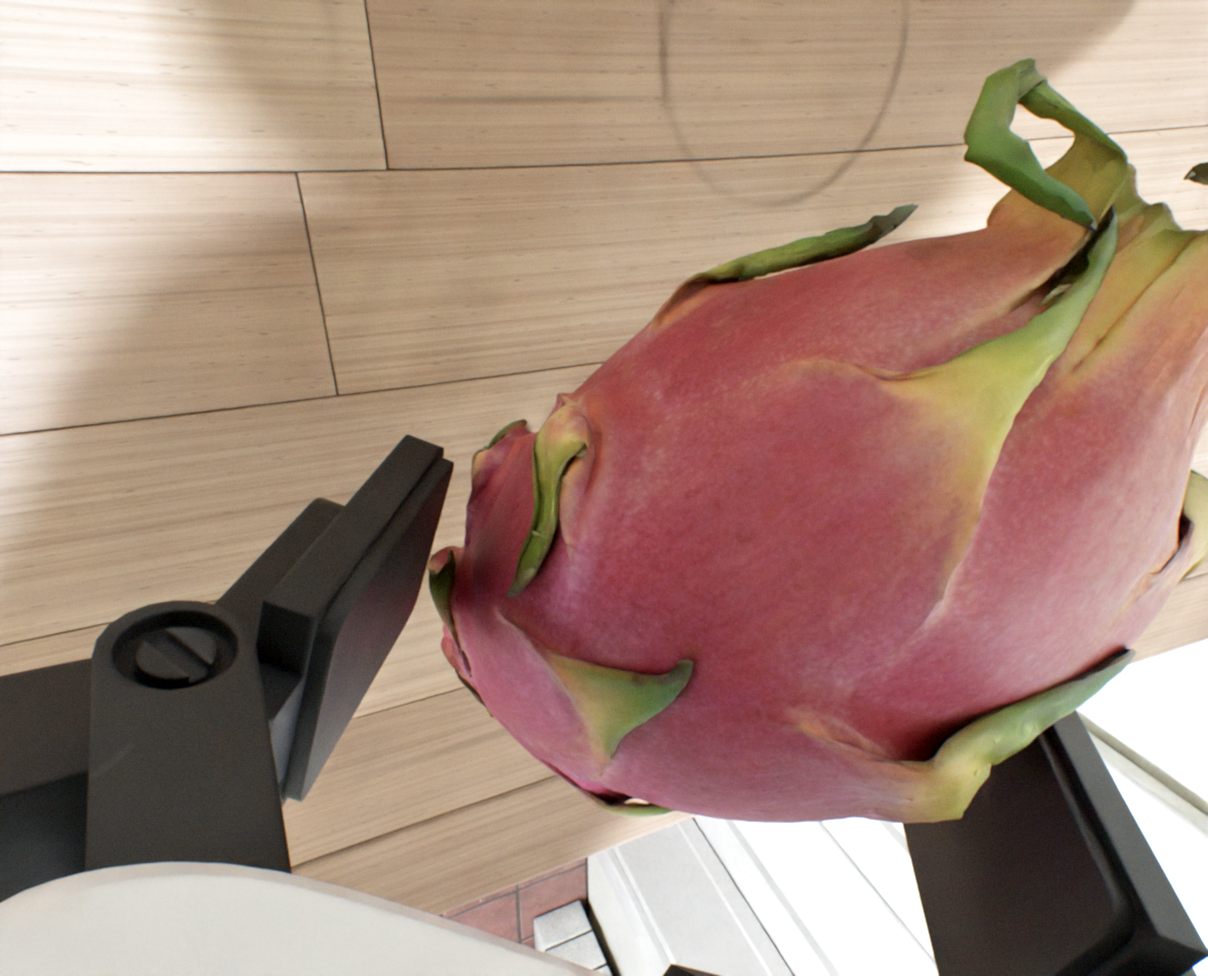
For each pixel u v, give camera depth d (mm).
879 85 200
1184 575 99
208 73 145
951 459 74
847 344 82
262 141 152
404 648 213
